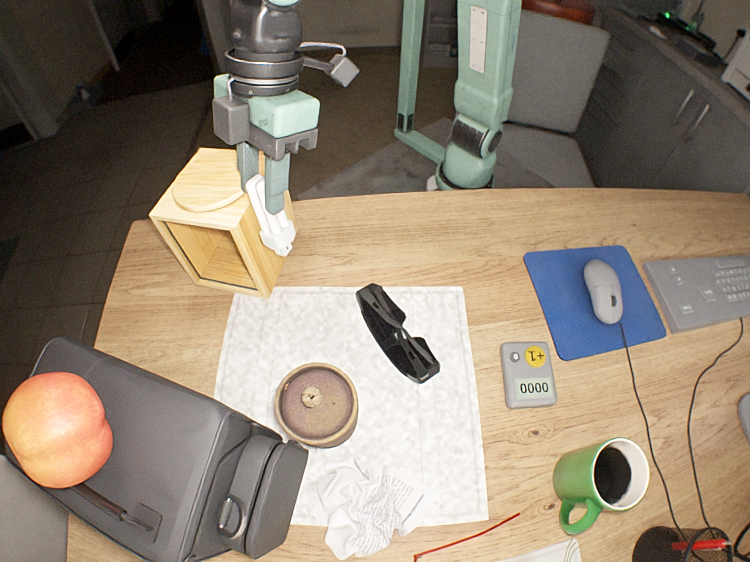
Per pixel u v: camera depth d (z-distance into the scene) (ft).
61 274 4.541
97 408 0.621
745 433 1.159
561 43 3.126
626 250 1.809
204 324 1.552
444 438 1.280
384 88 7.358
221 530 0.701
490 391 1.396
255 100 0.857
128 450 0.691
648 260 1.787
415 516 1.108
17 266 4.622
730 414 1.237
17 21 4.956
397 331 1.388
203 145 6.232
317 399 0.951
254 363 1.443
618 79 4.180
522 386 1.324
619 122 4.395
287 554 1.035
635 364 1.434
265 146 0.924
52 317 4.106
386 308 1.444
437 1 7.230
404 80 2.454
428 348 1.444
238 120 0.882
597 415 1.313
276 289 1.648
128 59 9.588
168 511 0.625
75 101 7.651
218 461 0.734
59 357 0.823
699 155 3.073
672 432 1.232
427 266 1.745
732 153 2.602
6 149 6.788
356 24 7.685
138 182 5.695
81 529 0.978
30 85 5.881
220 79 0.930
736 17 2.840
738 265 1.711
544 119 3.915
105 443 0.619
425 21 7.155
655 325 1.534
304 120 0.906
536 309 1.612
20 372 3.580
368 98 7.088
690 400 1.307
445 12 7.487
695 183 3.212
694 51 2.826
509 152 3.745
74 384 0.600
